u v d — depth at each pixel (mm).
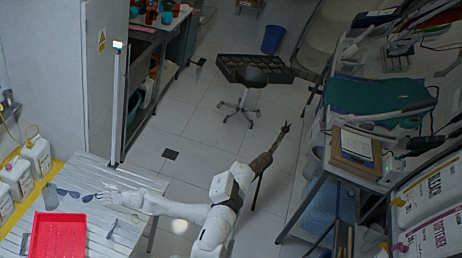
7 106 2193
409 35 2661
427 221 1474
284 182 3141
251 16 4572
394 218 1689
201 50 4550
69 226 1780
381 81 2567
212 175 3153
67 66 1906
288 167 3261
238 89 4008
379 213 2727
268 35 4418
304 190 2830
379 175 1877
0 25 1852
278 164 3277
